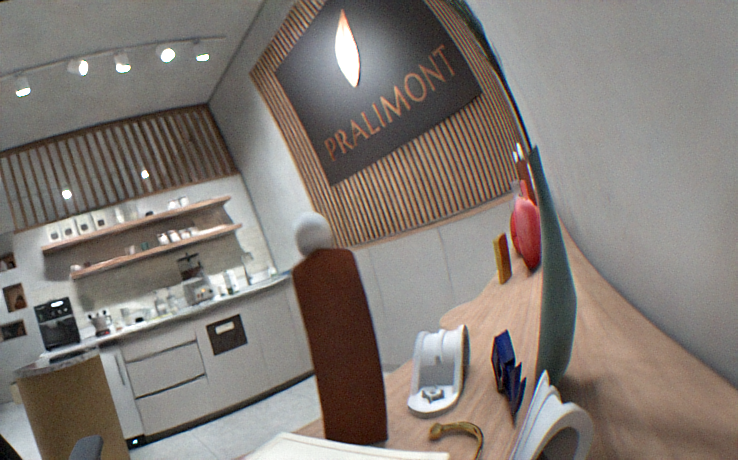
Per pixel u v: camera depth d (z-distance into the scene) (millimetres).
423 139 1122
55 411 1827
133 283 3179
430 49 742
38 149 3375
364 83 1380
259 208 3155
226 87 2933
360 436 149
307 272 174
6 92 2477
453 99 761
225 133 3294
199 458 1940
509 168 466
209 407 2436
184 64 2634
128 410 2448
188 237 3061
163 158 3350
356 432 151
